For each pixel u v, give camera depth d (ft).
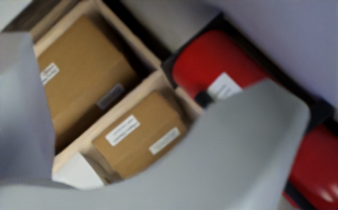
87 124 5.687
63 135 5.591
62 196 0.428
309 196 2.288
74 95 5.181
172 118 4.769
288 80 2.470
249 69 2.471
